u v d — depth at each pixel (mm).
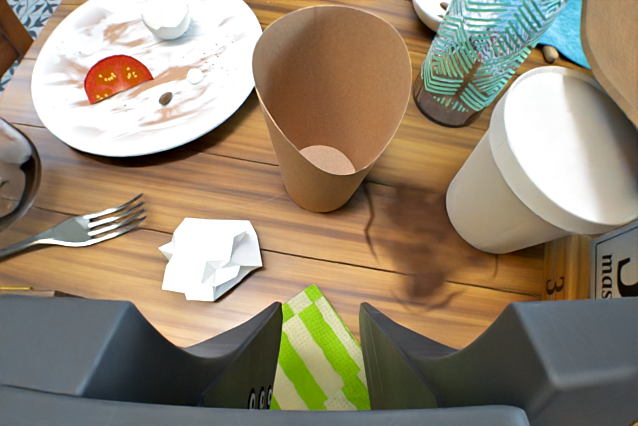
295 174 204
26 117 274
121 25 304
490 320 249
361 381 222
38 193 253
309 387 220
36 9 1279
